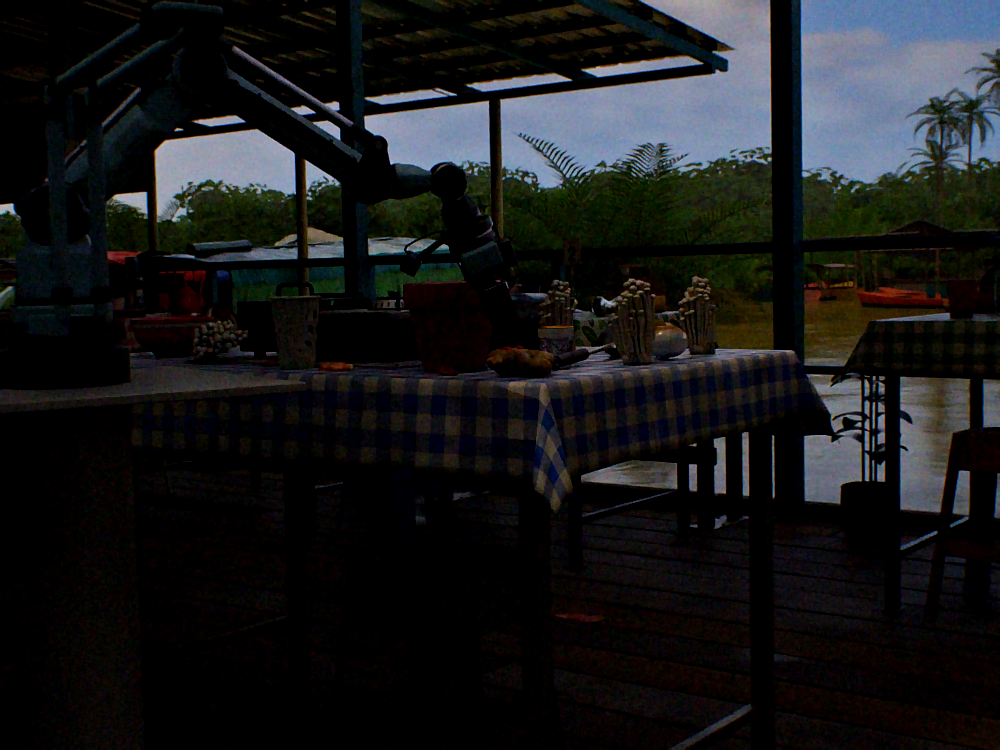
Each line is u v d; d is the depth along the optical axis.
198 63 1.666
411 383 1.828
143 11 1.285
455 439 1.777
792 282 4.675
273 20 8.819
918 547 3.586
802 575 3.921
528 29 8.956
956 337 3.286
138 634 1.728
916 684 2.869
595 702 2.799
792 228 4.661
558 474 1.654
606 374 1.818
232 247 12.154
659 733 2.602
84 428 1.641
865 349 3.414
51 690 1.653
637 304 1.994
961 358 3.277
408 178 1.747
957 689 2.829
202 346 2.291
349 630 3.423
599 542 4.455
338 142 1.734
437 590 1.933
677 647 3.191
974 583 3.668
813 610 3.504
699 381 2.002
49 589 1.643
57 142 1.493
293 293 11.571
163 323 2.441
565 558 4.219
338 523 4.659
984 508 3.621
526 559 1.762
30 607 1.652
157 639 3.372
